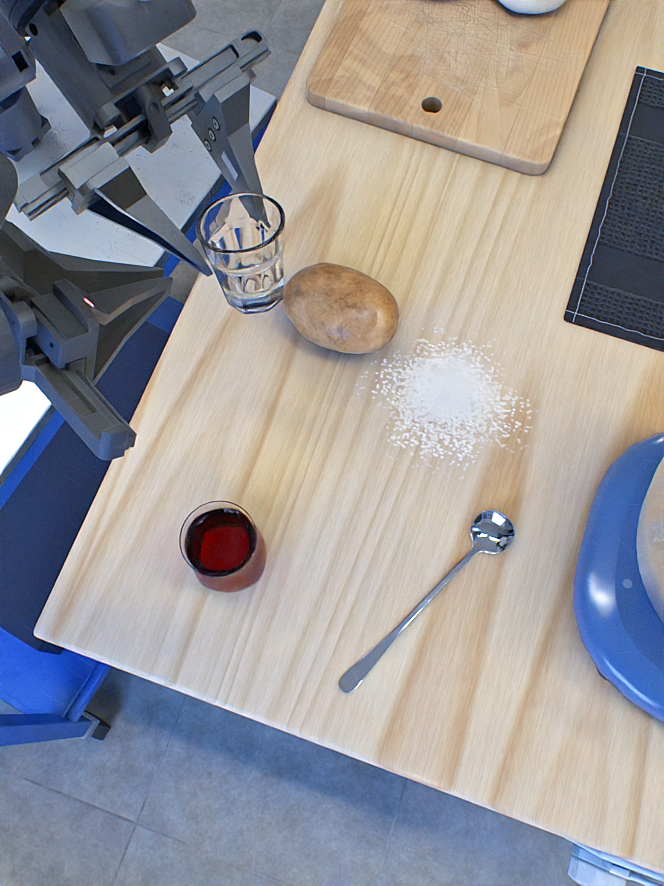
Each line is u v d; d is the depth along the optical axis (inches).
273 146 29.96
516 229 28.75
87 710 56.91
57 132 31.50
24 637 46.27
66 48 15.69
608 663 22.74
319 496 25.50
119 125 16.72
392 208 29.05
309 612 24.30
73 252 29.70
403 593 24.48
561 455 25.94
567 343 27.26
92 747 56.10
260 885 53.27
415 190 29.31
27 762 55.78
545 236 28.66
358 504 25.41
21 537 48.20
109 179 15.88
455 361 27.04
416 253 28.43
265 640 24.03
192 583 24.59
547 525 25.18
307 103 30.61
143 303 15.99
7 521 48.53
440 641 24.01
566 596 24.45
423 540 25.03
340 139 30.06
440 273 28.16
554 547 24.95
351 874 53.48
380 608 24.34
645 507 19.88
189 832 54.32
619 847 22.18
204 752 55.99
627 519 23.79
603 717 23.30
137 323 15.87
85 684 49.80
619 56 31.35
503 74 30.07
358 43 30.57
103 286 15.59
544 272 28.17
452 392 26.65
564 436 26.16
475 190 29.30
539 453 25.96
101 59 13.95
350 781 55.37
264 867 53.62
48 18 15.48
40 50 15.96
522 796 22.61
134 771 55.59
